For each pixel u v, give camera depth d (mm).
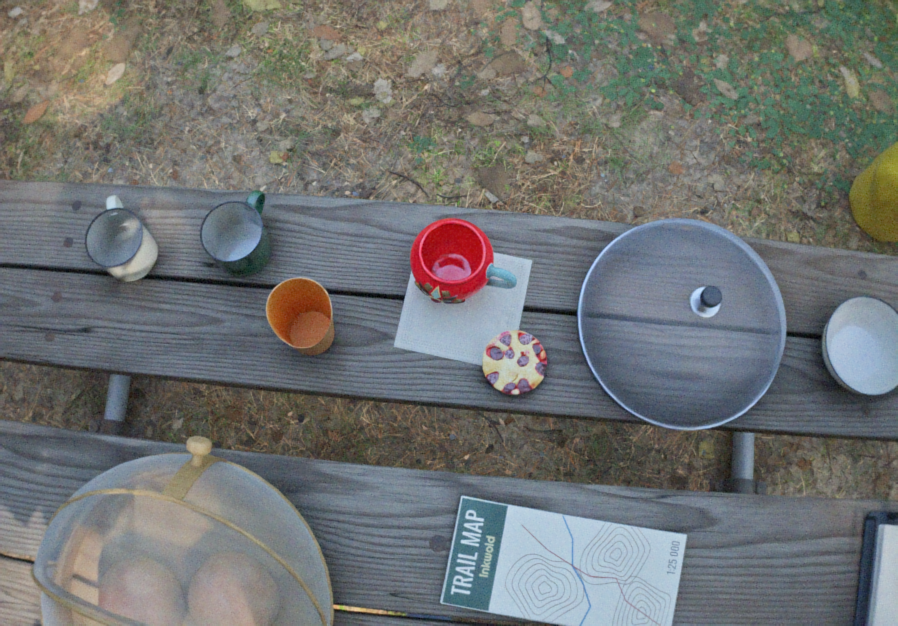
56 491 817
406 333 1175
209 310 1183
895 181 1505
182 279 1207
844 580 797
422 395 1156
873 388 1139
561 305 1186
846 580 797
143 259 1154
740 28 1794
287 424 1586
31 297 1187
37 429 831
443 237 1179
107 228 1172
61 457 825
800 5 1817
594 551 802
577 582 795
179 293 1189
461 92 1746
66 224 1214
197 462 722
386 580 800
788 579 798
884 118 1747
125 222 1183
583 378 1162
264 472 824
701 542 808
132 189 1227
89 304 1185
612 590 793
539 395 1156
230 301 1186
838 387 1159
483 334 1175
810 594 794
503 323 1179
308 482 822
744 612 791
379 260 1200
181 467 713
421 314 1182
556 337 1175
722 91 1752
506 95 1746
